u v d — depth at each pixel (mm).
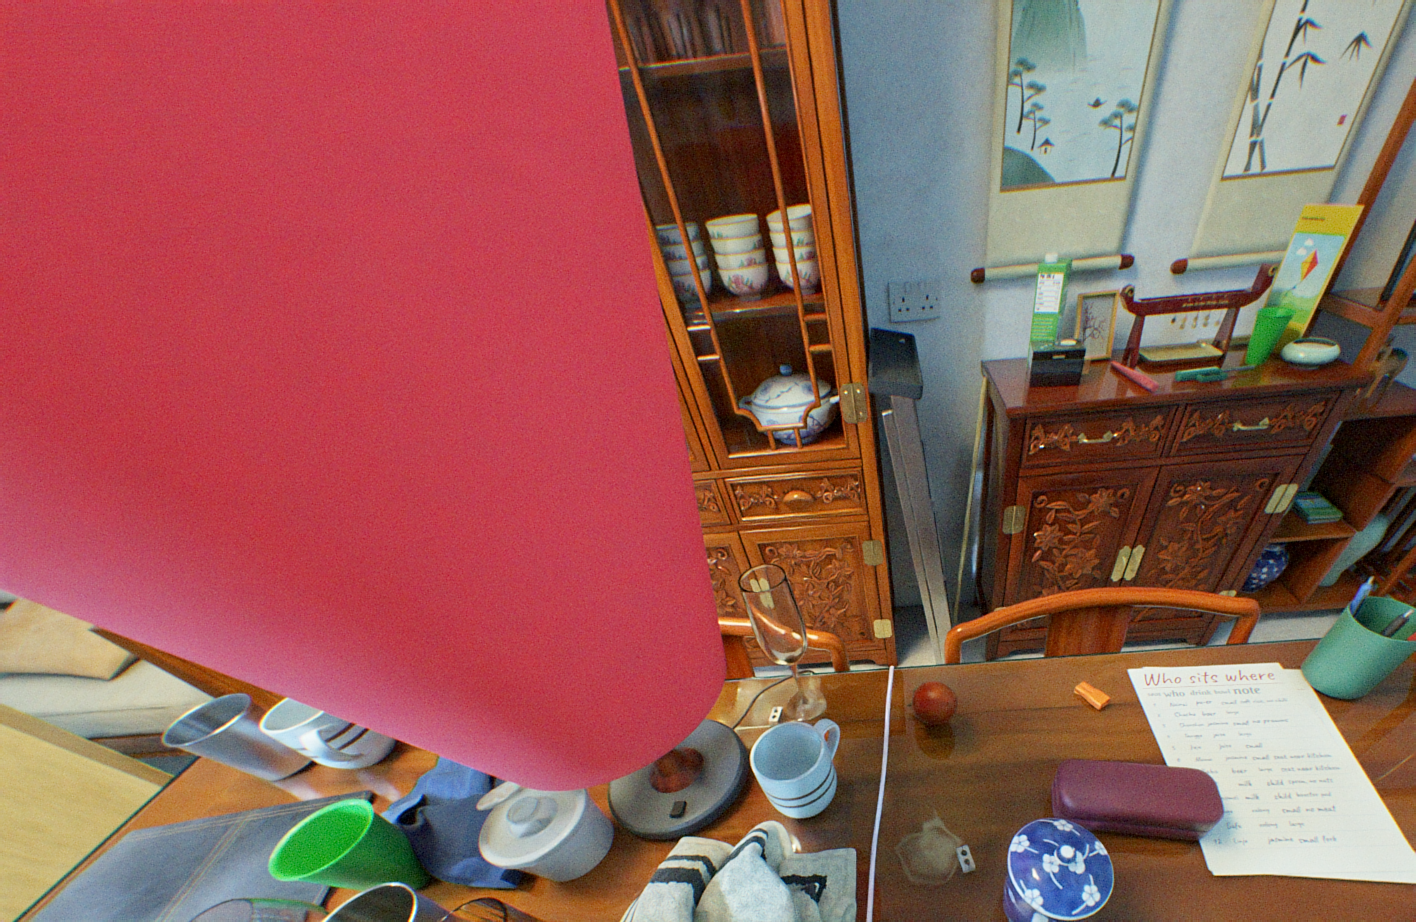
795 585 1566
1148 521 1419
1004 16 960
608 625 295
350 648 223
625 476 260
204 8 111
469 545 215
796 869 501
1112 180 1139
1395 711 606
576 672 299
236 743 593
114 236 120
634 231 235
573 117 184
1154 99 1061
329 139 132
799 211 1042
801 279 1052
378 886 431
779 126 1053
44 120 106
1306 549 1750
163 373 137
